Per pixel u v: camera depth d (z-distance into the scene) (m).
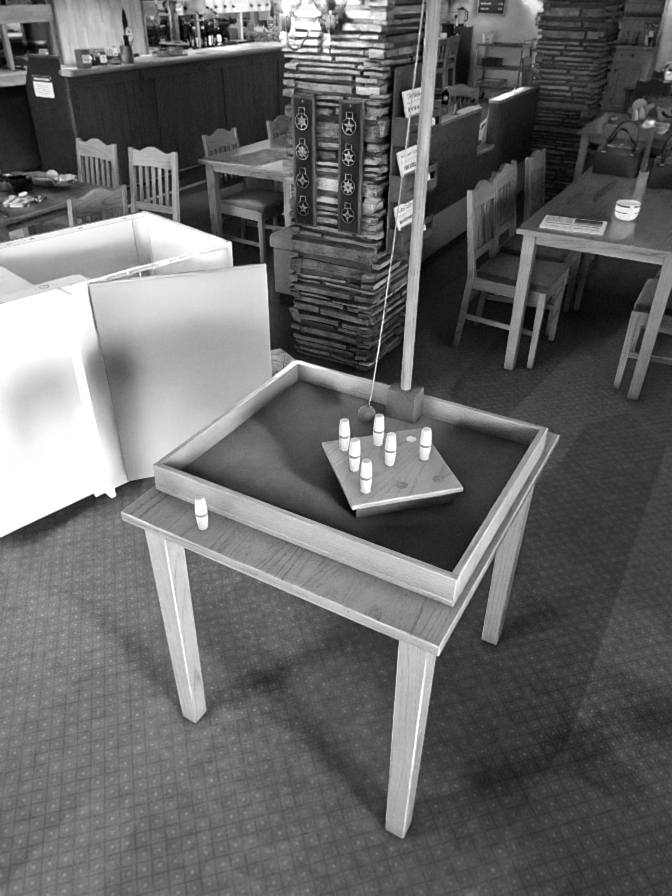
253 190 4.950
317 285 3.566
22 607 2.283
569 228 3.255
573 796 1.763
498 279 3.587
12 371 2.236
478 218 3.611
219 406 2.680
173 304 2.404
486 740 1.892
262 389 1.838
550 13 5.830
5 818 1.710
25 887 1.581
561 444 3.102
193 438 1.638
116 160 4.405
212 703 1.984
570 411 3.341
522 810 1.732
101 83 5.723
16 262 2.688
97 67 5.582
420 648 1.243
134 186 4.389
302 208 3.304
